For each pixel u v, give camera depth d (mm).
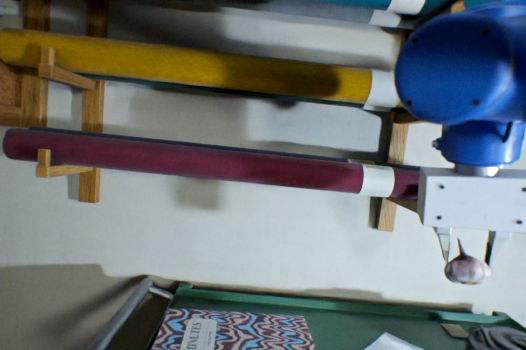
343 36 775
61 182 796
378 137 804
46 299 828
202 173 641
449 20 290
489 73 277
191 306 710
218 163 635
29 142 621
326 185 649
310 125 797
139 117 784
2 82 755
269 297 756
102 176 797
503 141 414
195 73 615
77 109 778
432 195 470
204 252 825
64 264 819
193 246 822
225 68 612
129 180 800
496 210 452
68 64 613
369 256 837
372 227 829
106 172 796
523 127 418
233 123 791
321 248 832
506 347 574
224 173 640
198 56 611
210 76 618
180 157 632
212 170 637
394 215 804
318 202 818
